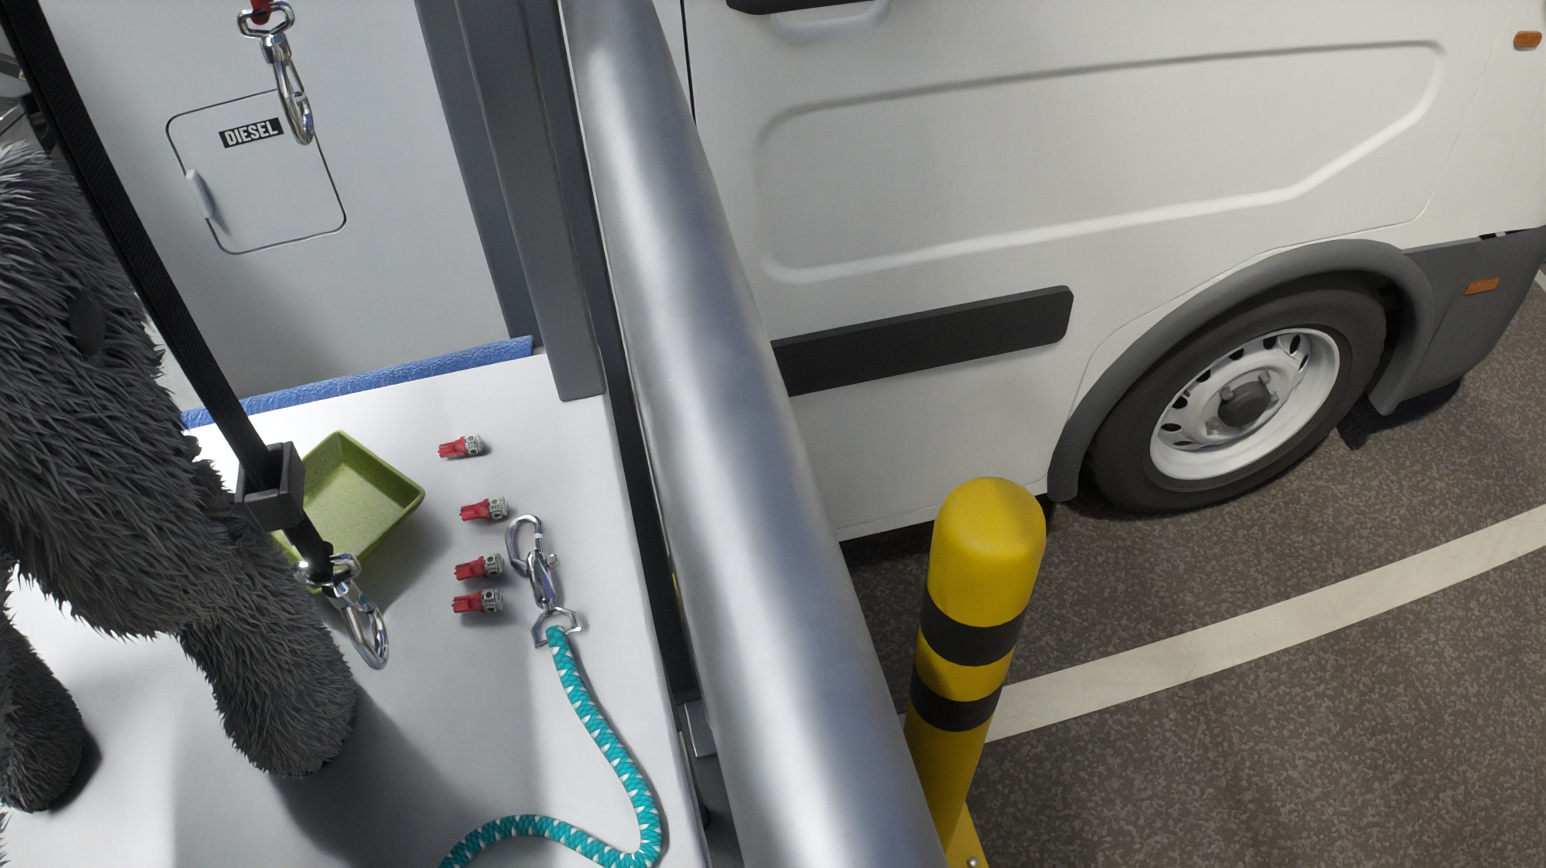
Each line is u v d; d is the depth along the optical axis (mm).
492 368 662
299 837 457
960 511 1008
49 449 283
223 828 458
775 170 1258
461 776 481
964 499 1018
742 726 220
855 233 1364
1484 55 1365
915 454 1744
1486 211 1652
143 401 330
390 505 584
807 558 243
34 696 446
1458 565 2059
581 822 466
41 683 456
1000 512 1003
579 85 412
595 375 629
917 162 1301
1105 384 1710
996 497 1016
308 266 1173
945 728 1264
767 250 1348
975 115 1267
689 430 271
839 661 225
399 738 494
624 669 519
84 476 297
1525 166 1586
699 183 345
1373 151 1468
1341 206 1546
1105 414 1758
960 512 1008
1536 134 1529
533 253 550
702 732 1323
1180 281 1584
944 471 1802
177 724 496
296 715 449
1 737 257
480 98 475
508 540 567
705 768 1298
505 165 506
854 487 1770
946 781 1401
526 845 458
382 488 590
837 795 203
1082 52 1220
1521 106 1468
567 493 594
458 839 459
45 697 453
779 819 204
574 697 498
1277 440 2070
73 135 192
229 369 1251
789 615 231
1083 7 1171
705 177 352
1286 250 1593
